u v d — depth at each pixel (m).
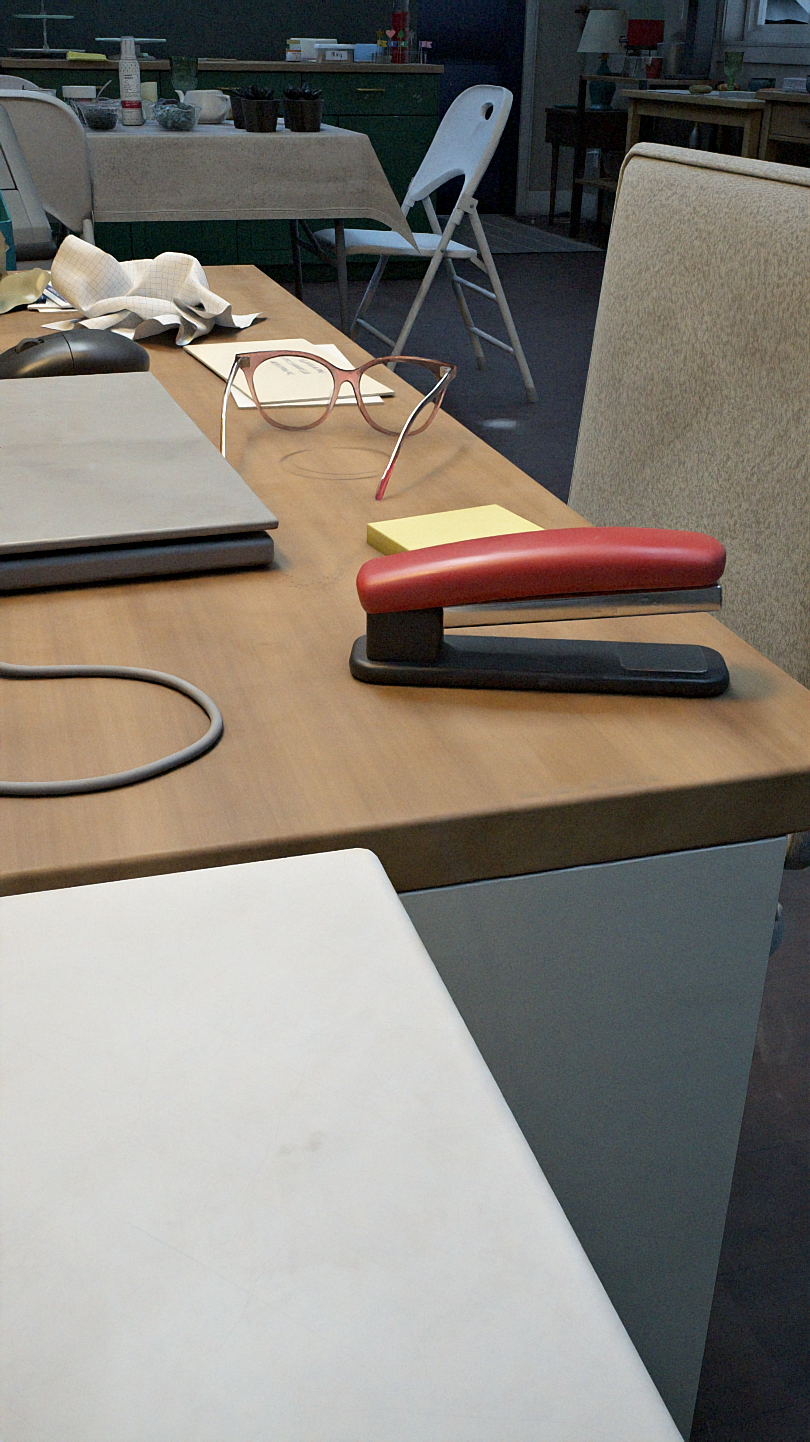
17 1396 0.196
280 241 5.888
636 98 6.451
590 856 0.478
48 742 0.496
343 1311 0.210
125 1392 0.197
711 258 0.967
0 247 1.277
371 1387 0.199
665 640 0.590
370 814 0.454
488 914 0.476
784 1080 1.448
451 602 0.530
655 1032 0.524
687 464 1.014
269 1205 0.229
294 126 3.569
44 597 0.622
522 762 0.488
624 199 1.095
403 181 5.925
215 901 0.309
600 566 0.518
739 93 5.739
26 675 0.543
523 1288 0.215
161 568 0.640
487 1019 0.497
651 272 1.043
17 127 3.129
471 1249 0.221
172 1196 0.230
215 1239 0.222
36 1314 0.209
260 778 0.475
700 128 6.985
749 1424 1.087
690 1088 0.542
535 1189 0.233
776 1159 1.345
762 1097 1.424
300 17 5.950
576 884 0.482
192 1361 0.202
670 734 0.510
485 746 0.499
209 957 0.290
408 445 0.864
